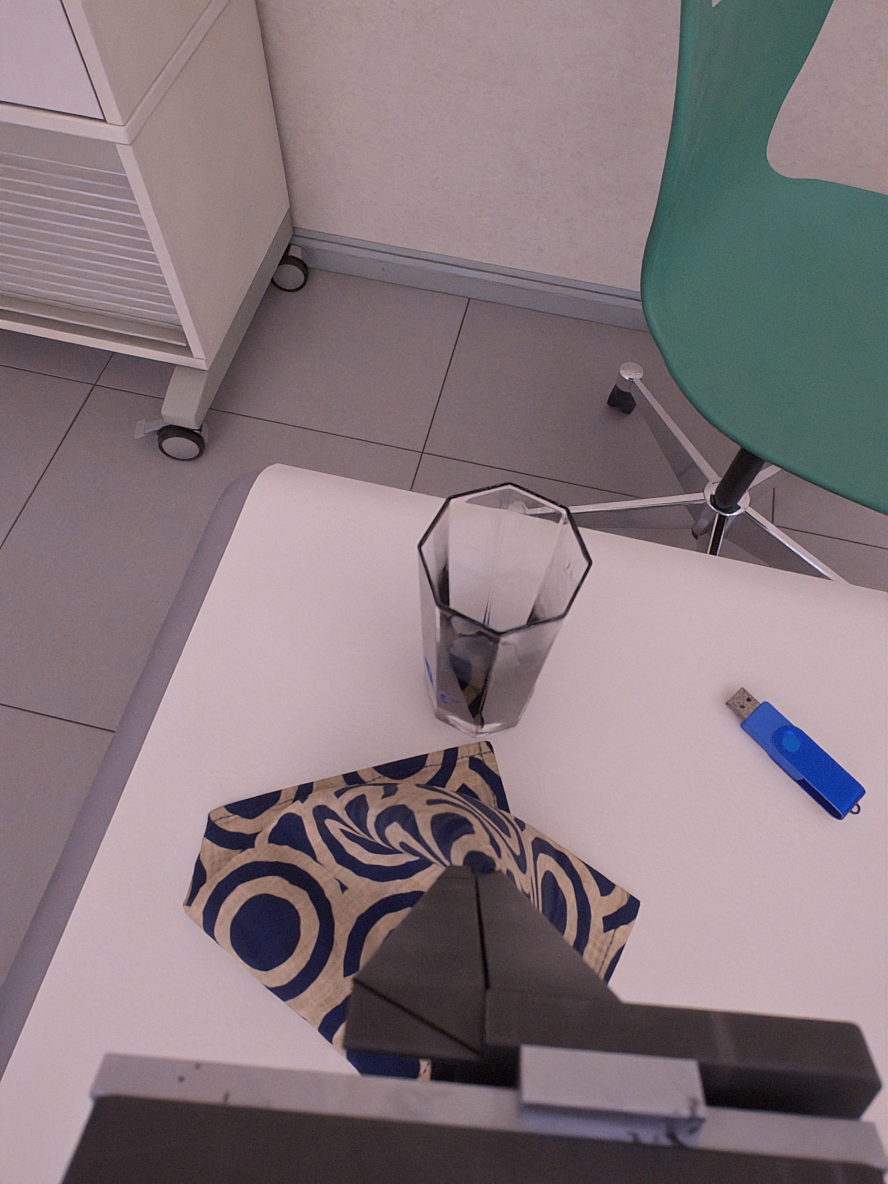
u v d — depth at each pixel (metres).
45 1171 0.296
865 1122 0.097
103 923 0.337
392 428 1.345
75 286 1.143
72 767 1.059
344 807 0.302
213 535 0.435
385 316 1.467
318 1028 0.311
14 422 1.324
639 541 0.457
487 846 0.210
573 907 0.337
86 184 0.970
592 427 1.361
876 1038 0.326
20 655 1.131
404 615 0.409
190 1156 0.090
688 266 0.832
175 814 0.359
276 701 0.385
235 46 1.068
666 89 1.101
